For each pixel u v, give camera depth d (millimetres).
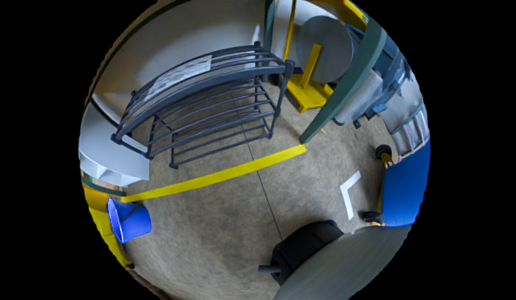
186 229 363
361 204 387
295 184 463
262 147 536
